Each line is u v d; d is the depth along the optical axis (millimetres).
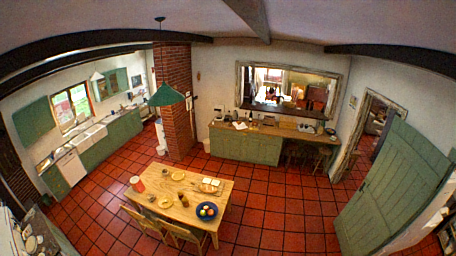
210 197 1849
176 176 2126
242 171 3351
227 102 3581
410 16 209
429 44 269
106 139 3317
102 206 2157
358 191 1618
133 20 824
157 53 2411
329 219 2157
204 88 3551
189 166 3445
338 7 501
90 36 695
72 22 397
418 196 632
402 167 932
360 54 1236
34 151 1487
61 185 1912
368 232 1190
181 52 2847
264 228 2161
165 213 1580
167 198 1768
